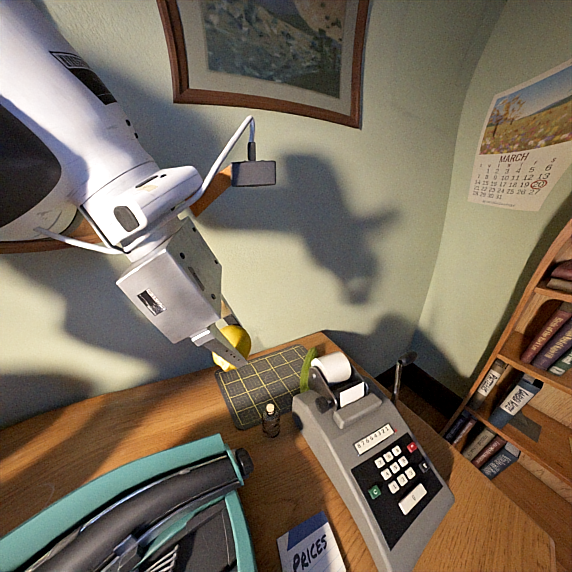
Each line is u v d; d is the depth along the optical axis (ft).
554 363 1.964
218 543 0.805
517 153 2.402
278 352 2.404
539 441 2.278
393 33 1.806
